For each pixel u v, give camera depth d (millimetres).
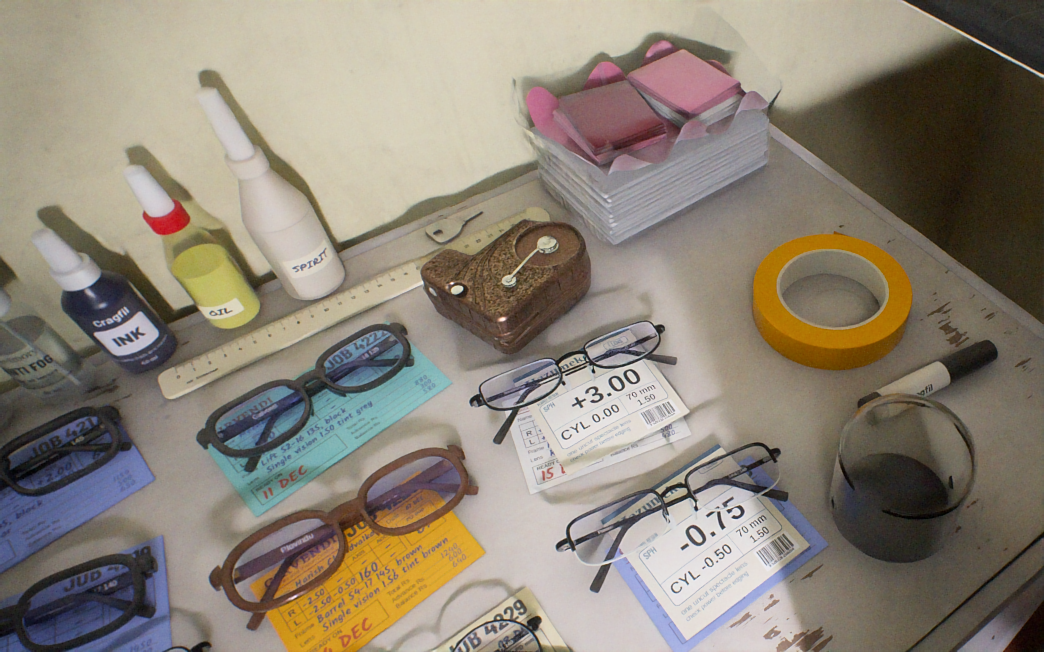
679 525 439
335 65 536
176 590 426
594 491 465
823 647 405
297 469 474
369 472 474
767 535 437
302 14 504
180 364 526
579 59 652
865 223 621
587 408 492
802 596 423
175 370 522
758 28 754
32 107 449
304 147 558
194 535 448
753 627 412
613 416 488
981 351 512
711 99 602
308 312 556
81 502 460
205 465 478
